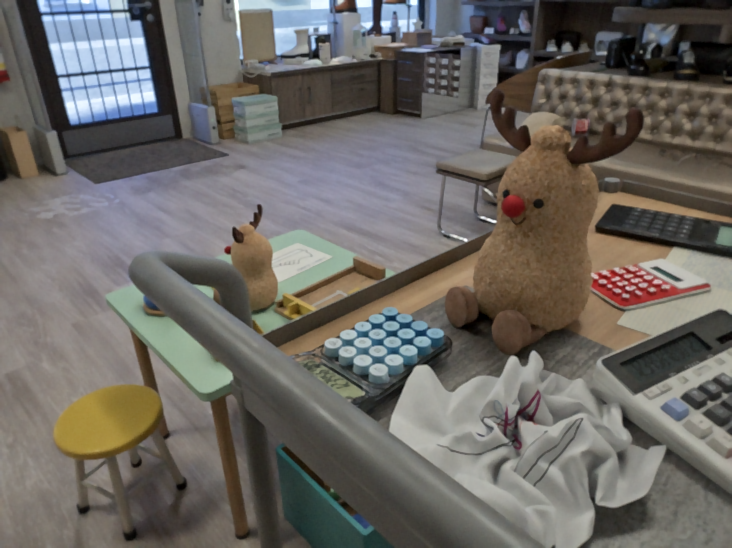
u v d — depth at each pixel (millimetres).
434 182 3537
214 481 1403
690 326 499
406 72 5183
